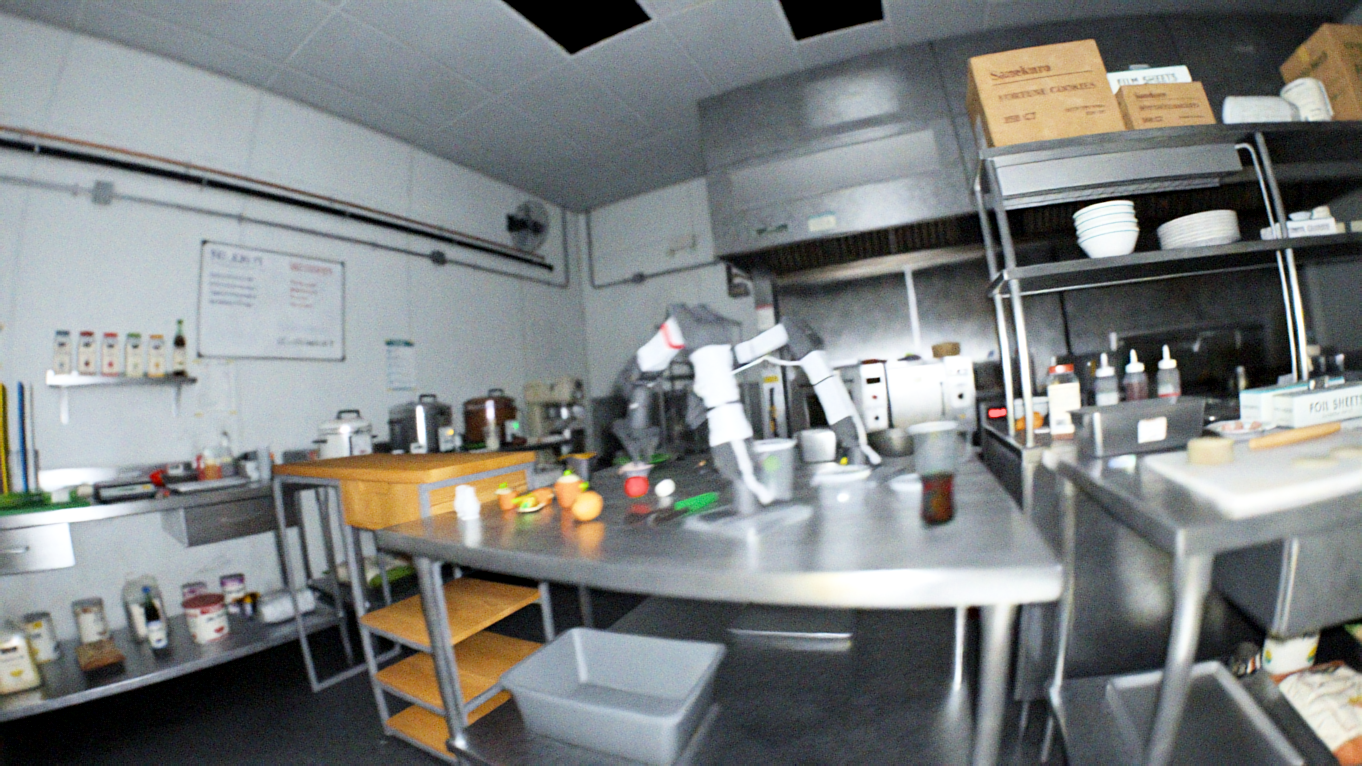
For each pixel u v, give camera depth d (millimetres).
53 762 714
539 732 1177
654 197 4930
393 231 3260
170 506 1355
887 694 1212
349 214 2888
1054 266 1117
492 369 4051
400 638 1373
